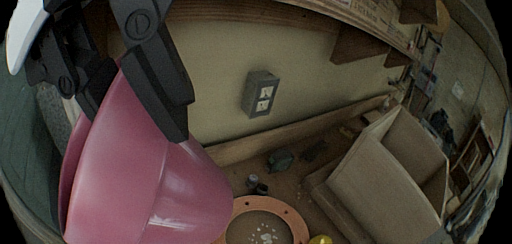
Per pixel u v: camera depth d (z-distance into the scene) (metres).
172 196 0.080
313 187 0.513
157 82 0.057
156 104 0.056
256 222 0.435
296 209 0.484
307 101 0.672
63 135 0.872
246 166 0.576
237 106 0.505
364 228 0.402
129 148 0.056
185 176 0.092
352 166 0.443
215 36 0.350
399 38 0.383
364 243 0.357
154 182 0.063
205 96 0.431
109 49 0.241
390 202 0.335
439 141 1.179
